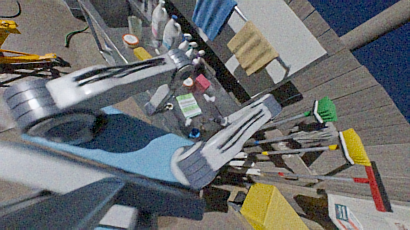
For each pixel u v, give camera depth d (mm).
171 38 985
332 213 767
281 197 1217
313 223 1200
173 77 350
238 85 1162
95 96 214
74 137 249
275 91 945
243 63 739
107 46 1376
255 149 1472
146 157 347
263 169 1297
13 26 912
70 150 272
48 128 187
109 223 661
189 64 340
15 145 206
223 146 290
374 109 612
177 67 326
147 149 358
